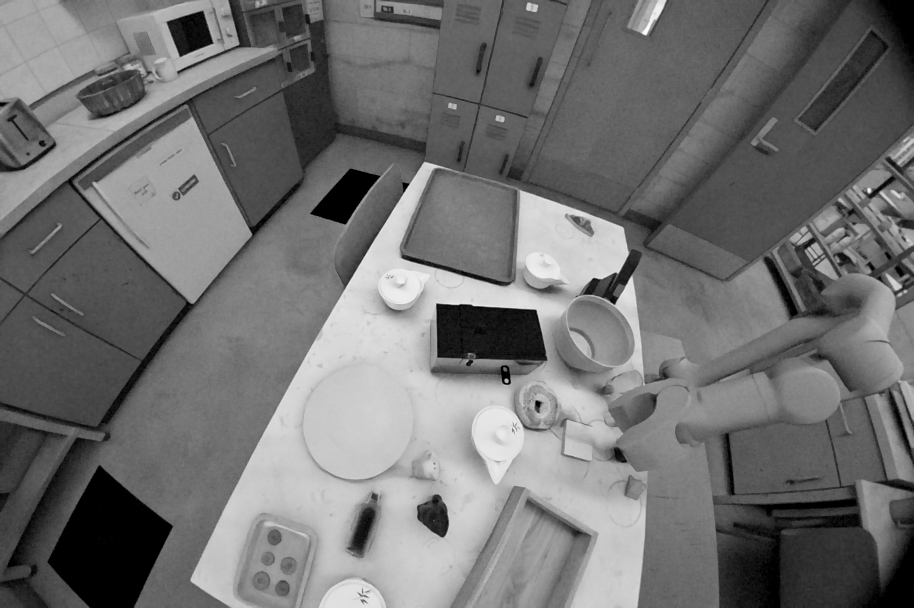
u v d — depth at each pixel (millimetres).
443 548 382
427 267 684
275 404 1141
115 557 715
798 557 451
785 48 845
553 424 478
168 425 1029
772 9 759
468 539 391
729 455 1108
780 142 1020
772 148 1028
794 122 916
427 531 394
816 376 184
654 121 1489
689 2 947
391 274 589
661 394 329
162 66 867
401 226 754
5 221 469
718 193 1398
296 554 356
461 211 806
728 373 433
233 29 1106
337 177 2028
